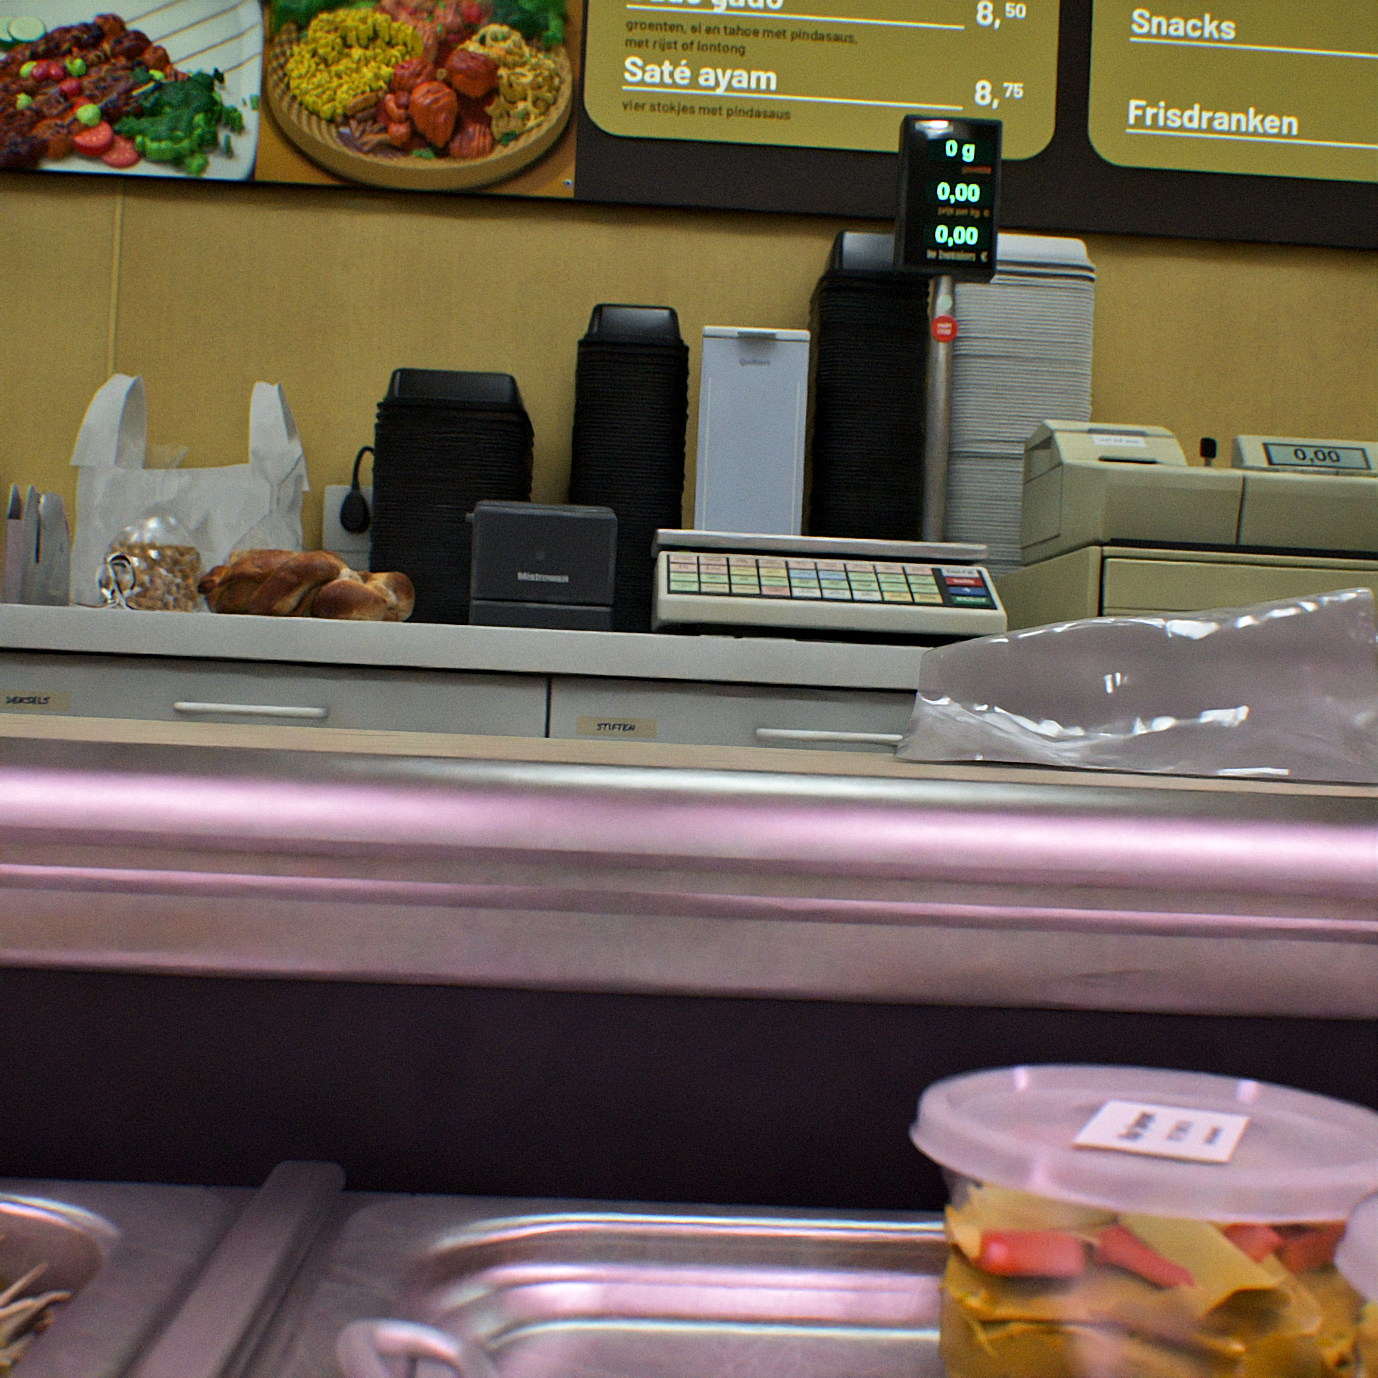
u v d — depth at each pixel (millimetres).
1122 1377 271
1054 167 2344
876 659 1688
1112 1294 270
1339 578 1722
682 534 1812
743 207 2327
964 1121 288
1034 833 395
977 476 2194
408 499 2092
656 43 2318
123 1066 383
